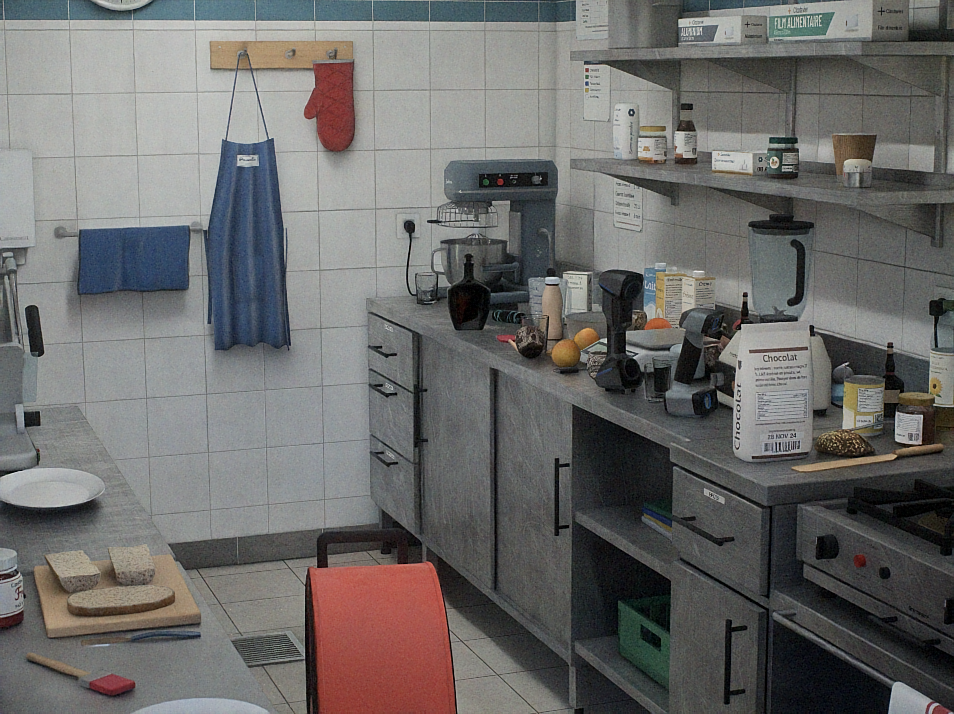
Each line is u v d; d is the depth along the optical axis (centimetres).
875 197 355.4
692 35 442.3
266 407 562.9
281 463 567.9
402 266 571.7
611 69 536.7
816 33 385.4
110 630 226.1
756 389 321.3
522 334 442.3
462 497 492.4
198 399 554.4
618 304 390.9
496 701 442.4
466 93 569.8
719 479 322.9
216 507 562.4
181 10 532.4
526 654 478.3
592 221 558.5
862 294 407.8
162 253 534.0
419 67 562.6
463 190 535.5
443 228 574.6
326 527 577.1
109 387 543.5
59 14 519.6
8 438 325.5
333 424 572.1
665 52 434.1
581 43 557.8
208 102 540.0
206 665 213.8
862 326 408.7
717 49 407.5
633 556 382.3
